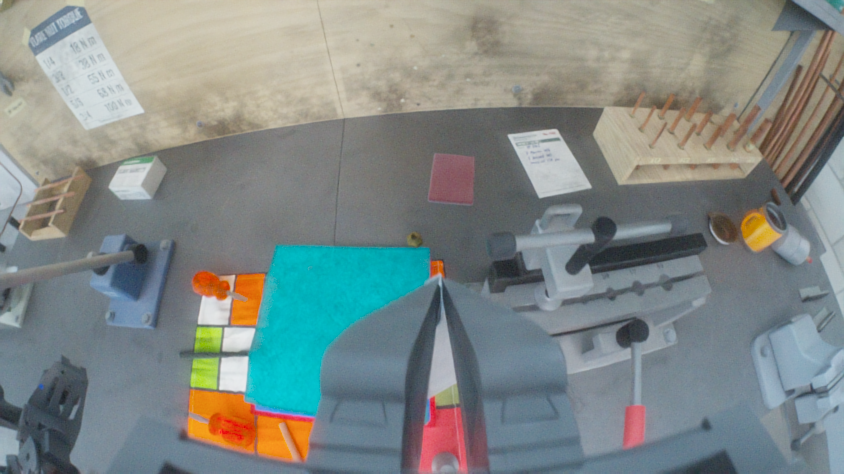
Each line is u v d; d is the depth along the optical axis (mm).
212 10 396
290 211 517
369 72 551
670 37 496
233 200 531
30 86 355
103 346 373
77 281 432
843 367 211
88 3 298
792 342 303
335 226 503
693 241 318
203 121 575
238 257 471
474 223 502
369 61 532
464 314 95
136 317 395
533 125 622
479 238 488
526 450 53
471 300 107
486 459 56
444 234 492
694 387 348
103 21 336
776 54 483
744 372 345
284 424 337
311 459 53
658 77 582
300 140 606
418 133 608
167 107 525
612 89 613
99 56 384
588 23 486
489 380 65
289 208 520
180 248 479
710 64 540
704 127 534
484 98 624
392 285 443
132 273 405
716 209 513
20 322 357
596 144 597
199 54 453
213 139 622
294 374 375
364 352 70
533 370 65
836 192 731
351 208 519
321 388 66
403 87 587
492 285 318
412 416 92
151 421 54
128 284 392
